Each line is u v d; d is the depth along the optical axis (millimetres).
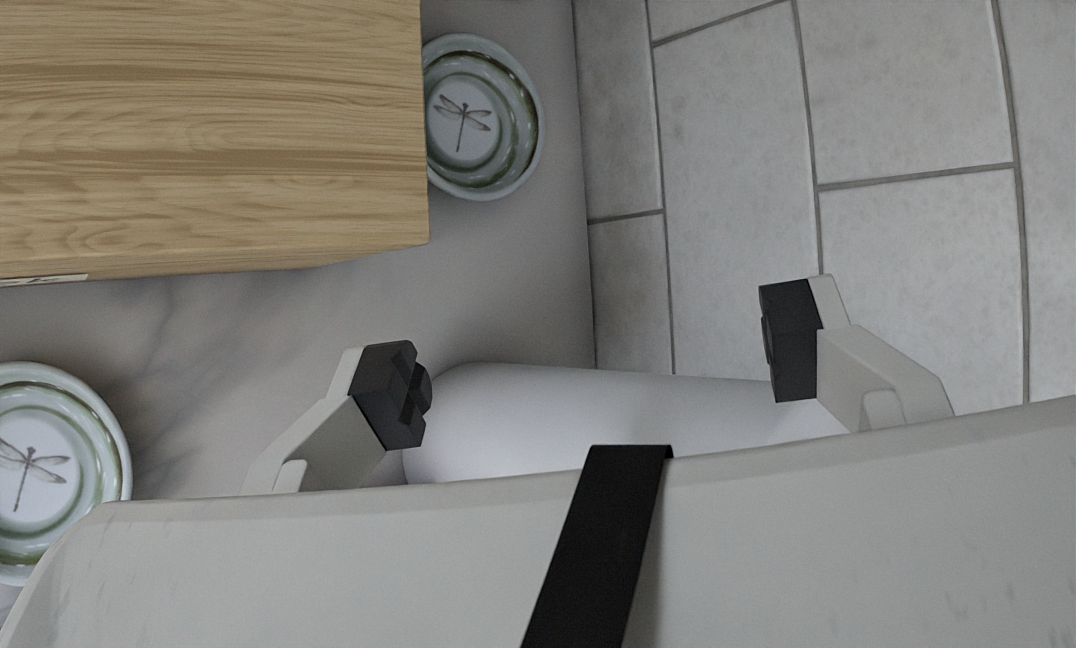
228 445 329
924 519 79
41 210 176
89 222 185
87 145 183
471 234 413
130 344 301
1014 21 244
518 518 97
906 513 80
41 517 267
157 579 105
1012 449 81
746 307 377
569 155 457
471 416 342
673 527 89
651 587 84
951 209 280
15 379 255
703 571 84
